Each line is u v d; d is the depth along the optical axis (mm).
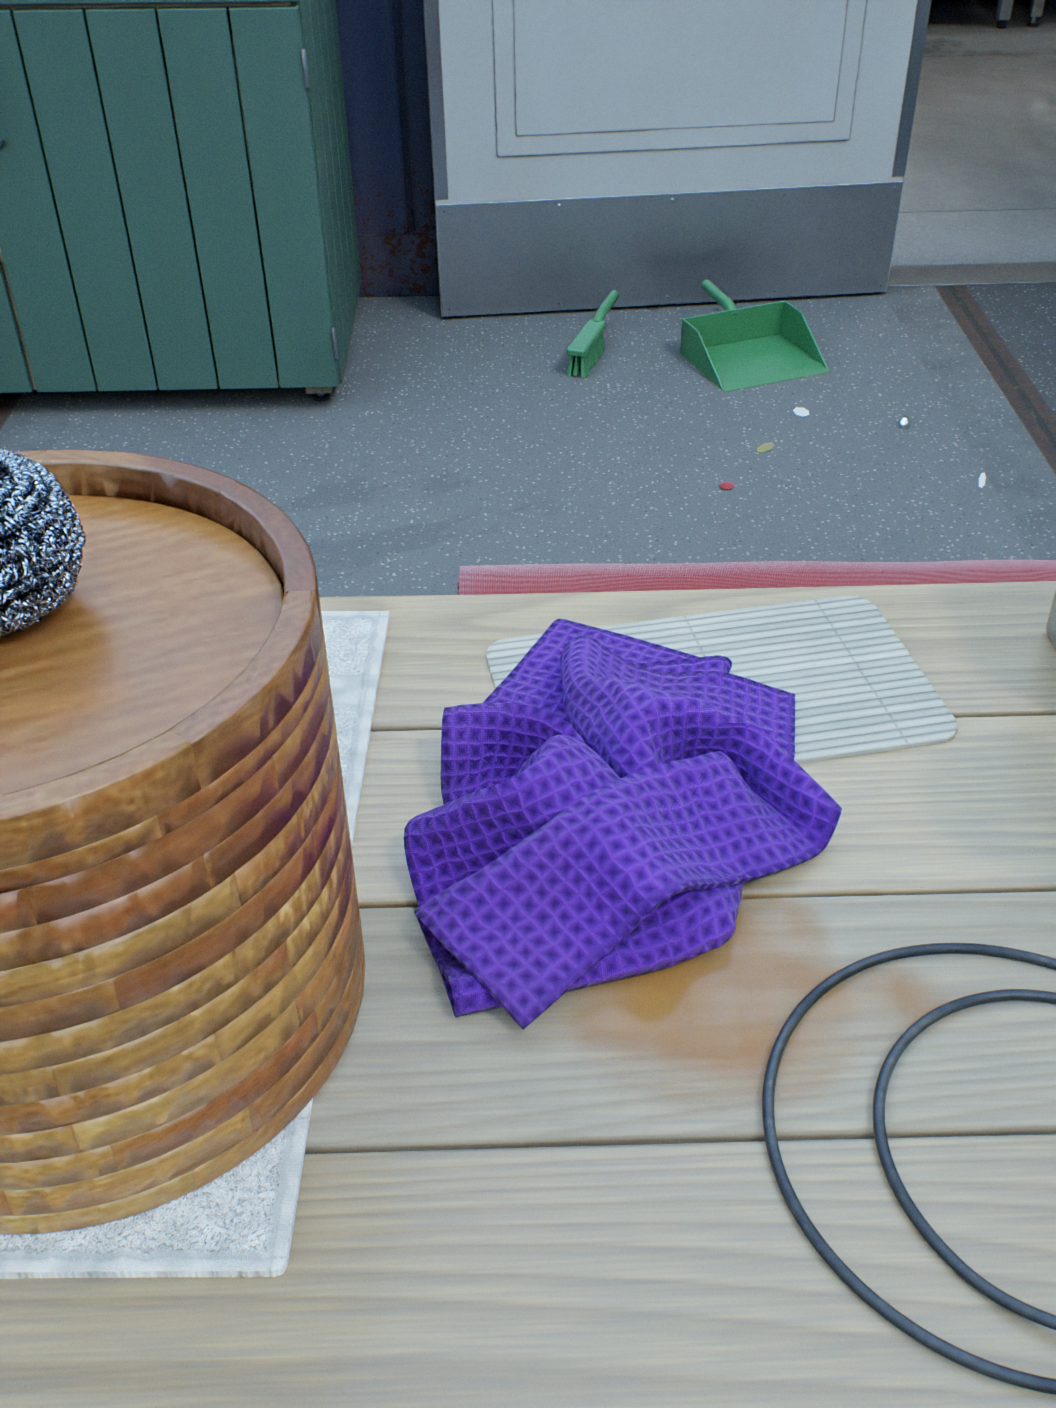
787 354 2891
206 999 462
